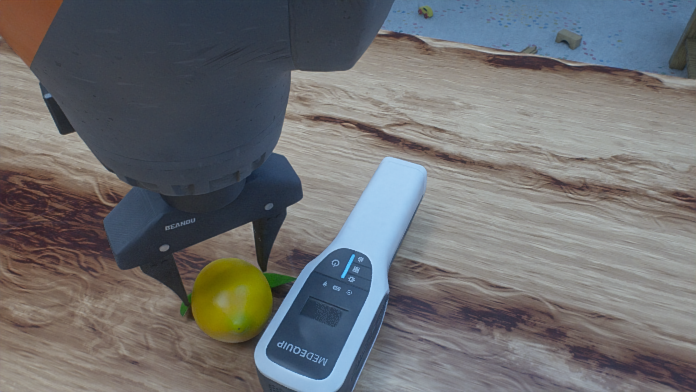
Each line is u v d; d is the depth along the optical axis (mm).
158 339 424
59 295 455
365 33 172
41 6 155
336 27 166
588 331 419
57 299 452
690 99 610
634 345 411
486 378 396
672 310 430
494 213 503
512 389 390
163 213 299
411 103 620
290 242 486
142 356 415
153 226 300
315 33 169
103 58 169
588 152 556
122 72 174
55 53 174
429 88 639
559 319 427
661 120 587
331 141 579
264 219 361
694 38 1824
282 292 450
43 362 414
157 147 217
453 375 398
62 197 532
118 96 188
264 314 393
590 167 541
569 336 417
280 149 572
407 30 2148
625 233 484
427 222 498
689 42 1809
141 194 308
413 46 702
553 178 532
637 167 539
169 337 425
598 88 629
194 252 481
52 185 544
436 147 568
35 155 575
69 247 489
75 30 159
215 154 229
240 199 321
